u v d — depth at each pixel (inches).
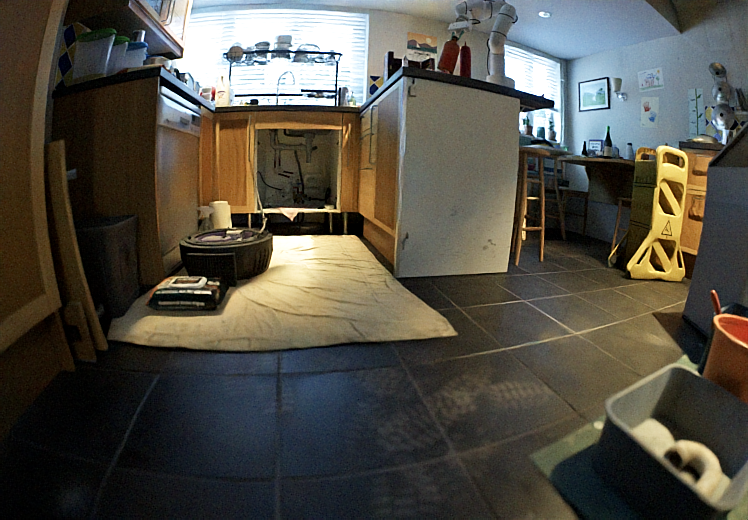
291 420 22.00
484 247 59.05
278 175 103.30
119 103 38.09
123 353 26.72
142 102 39.25
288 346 32.25
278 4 88.20
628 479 12.35
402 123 49.87
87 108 36.42
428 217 55.01
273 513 13.86
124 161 40.82
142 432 17.57
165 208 48.14
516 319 40.51
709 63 50.30
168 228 49.79
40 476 9.81
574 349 31.98
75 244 22.18
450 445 20.01
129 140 40.23
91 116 37.05
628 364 27.50
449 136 52.27
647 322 37.04
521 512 13.68
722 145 42.87
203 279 41.13
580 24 79.94
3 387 12.19
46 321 19.70
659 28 60.67
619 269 66.10
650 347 30.17
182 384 24.14
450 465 18.11
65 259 22.01
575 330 36.56
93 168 39.42
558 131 125.83
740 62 38.56
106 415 17.94
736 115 43.50
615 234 84.30
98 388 20.59
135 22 41.96
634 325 36.56
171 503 12.73
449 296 48.66
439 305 45.15
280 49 84.32
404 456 19.06
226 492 14.66
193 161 61.87
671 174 50.76
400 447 19.90
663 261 55.88
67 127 35.99
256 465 17.25
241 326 35.32
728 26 37.30
